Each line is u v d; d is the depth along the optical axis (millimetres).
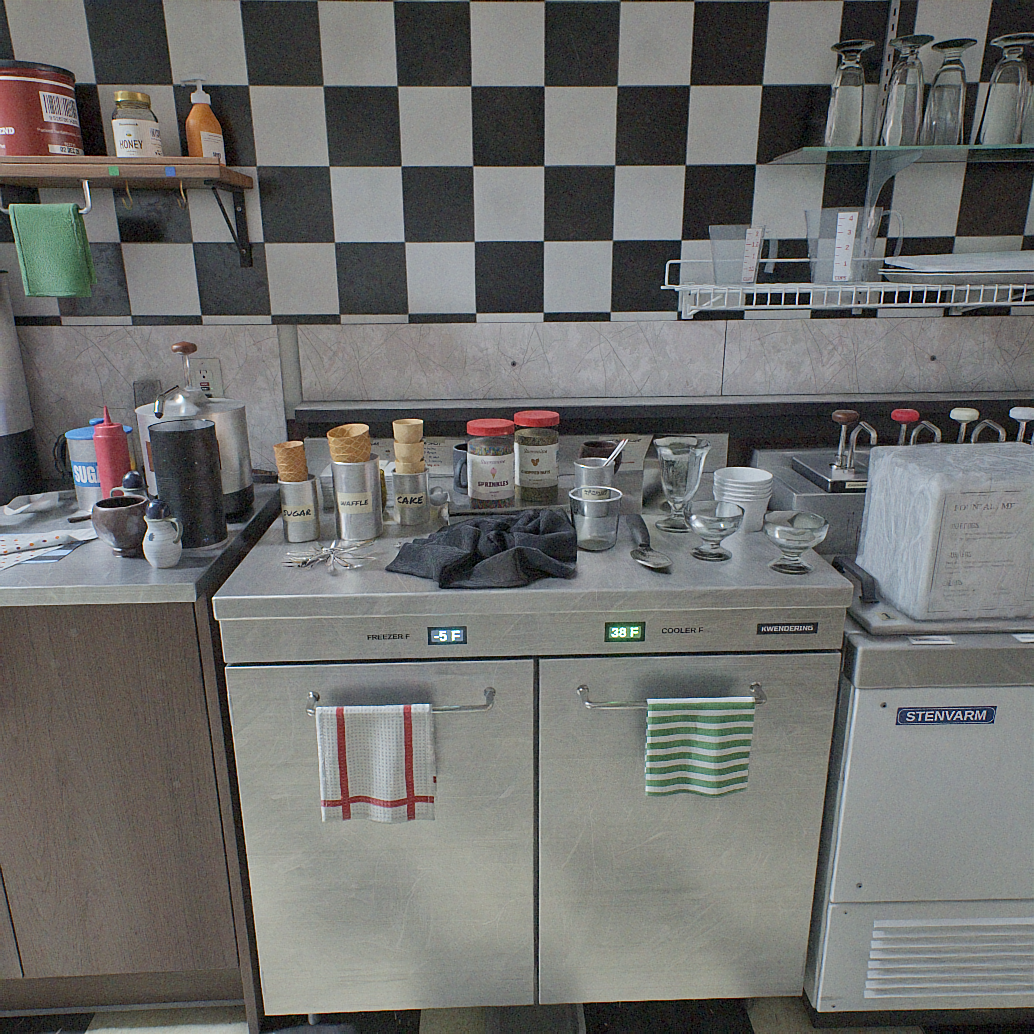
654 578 1190
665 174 1629
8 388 1553
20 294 1654
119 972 1435
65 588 1182
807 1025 1497
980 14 1567
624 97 1586
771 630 1191
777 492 1612
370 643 1175
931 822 1294
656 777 1194
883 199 1658
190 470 1279
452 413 1665
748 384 1754
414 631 1172
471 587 1155
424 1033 1485
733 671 1207
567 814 1271
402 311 1689
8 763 1307
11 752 1302
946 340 1742
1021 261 1523
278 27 1531
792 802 1278
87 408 1722
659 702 1162
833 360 1745
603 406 1673
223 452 1443
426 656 1185
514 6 1534
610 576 1199
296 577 1205
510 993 1370
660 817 1278
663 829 1285
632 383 1745
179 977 1524
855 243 1567
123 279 1652
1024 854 1318
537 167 1617
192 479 1285
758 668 1207
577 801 1264
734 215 1657
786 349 1735
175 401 1454
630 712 1221
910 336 1736
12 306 1660
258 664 1185
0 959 1417
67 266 1448
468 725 1218
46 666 1260
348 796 1190
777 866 1313
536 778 1310
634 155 1617
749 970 1373
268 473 1740
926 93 1604
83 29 1522
